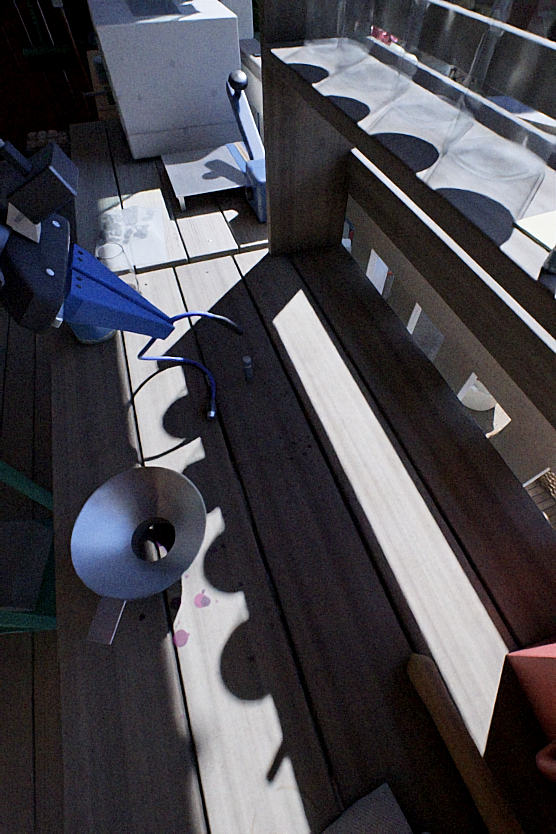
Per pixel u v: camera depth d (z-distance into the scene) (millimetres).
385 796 273
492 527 404
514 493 426
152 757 295
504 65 296
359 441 461
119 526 362
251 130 722
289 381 523
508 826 253
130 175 827
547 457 396
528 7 2767
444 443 461
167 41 707
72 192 249
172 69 743
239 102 728
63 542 387
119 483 362
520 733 307
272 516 407
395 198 484
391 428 479
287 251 666
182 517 367
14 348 1538
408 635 349
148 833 271
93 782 286
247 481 429
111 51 691
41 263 273
